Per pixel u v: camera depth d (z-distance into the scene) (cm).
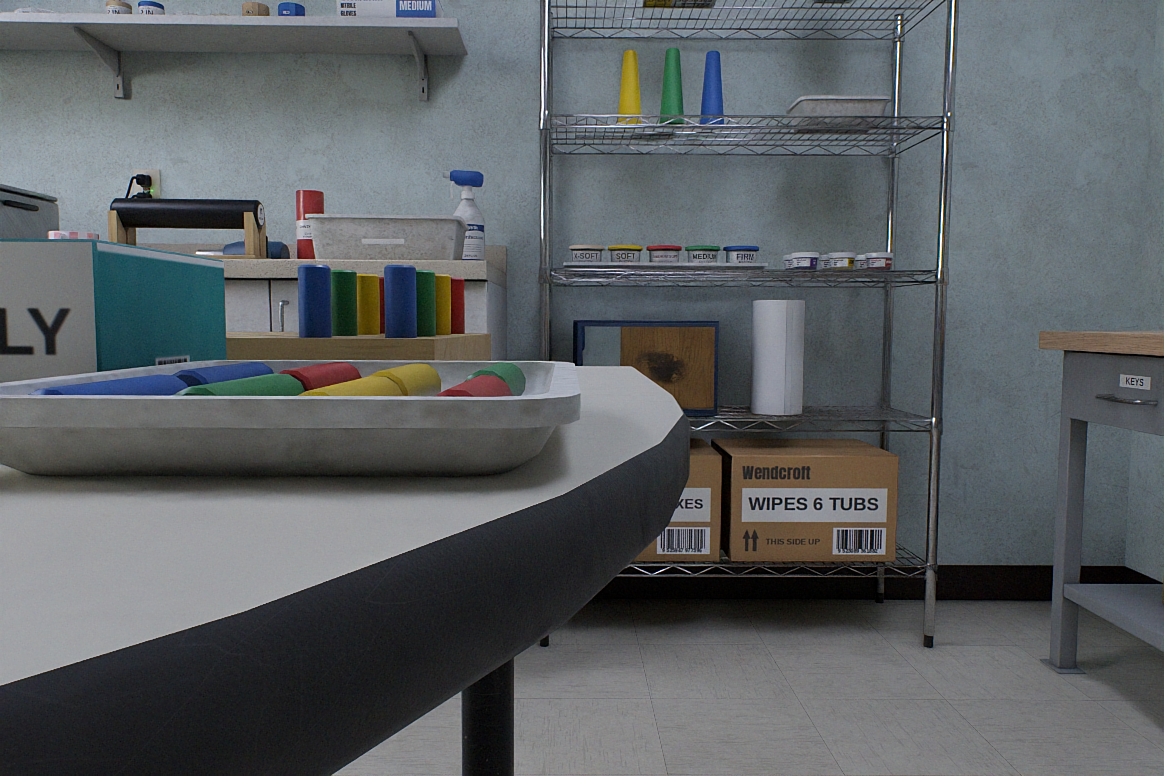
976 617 233.9
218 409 21.3
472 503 19.9
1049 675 196.1
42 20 210.8
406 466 22.8
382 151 237.4
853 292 241.6
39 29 216.2
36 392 23.5
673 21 235.4
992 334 242.9
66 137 236.4
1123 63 237.4
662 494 29.0
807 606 241.9
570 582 20.8
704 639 216.5
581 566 21.4
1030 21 236.3
